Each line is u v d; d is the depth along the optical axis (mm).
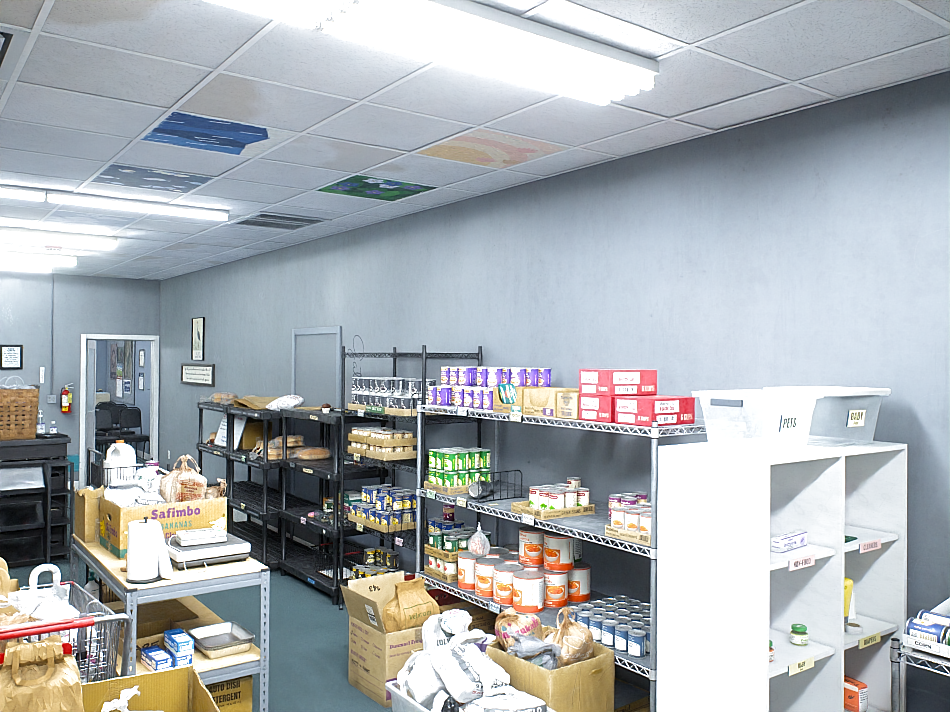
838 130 3328
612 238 4359
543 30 2596
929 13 2499
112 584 3480
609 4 2460
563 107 3471
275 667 4772
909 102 3097
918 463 3055
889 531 3078
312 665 4807
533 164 4498
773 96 3307
